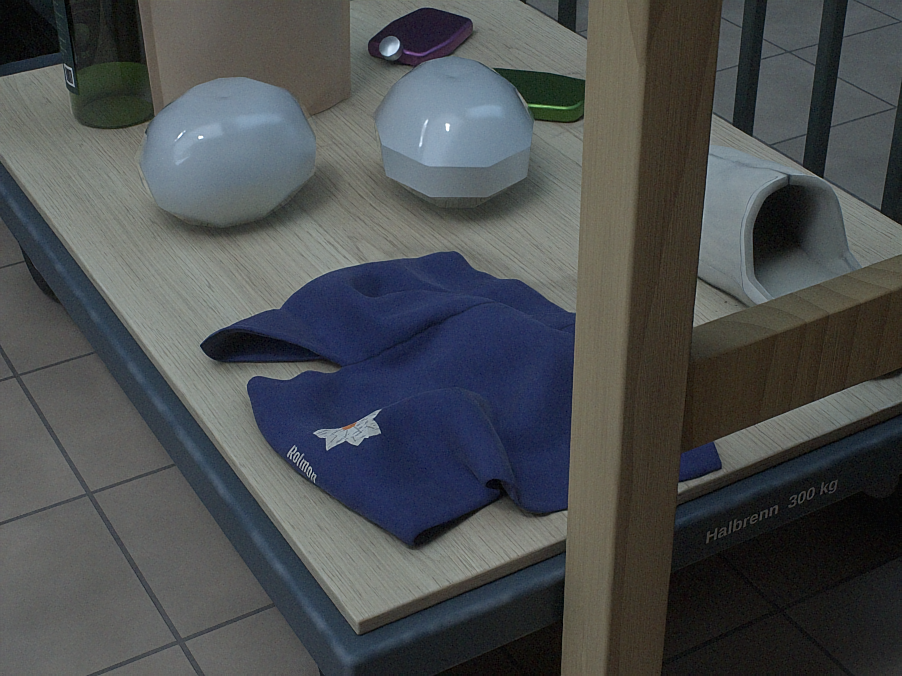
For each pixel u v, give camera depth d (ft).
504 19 5.165
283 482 3.131
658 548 2.803
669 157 2.345
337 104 4.623
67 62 4.420
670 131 2.320
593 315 2.553
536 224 4.005
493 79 4.011
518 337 3.342
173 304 3.697
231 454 3.211
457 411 3.104
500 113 3.933
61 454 4.380
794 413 3.311
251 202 3.903
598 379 2.600
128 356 3.588
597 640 2.885
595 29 2.306
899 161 4.246
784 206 3.875
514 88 4.059
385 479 3.024
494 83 3.997
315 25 4.397
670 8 2.205
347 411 3.303
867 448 3.283
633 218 2.371
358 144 4.399
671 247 2.442
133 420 4.512
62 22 4.349
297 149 3.945
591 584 2.841
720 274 3.689
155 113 4.327
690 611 3.830
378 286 3.628
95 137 4.452
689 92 2.302
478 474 3.000
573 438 2.738
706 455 3.169
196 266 3.844
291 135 3.931
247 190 3.877
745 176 3.628
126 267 3.843
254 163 3.857
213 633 3.781
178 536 4.082
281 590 2.985
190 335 3.585
